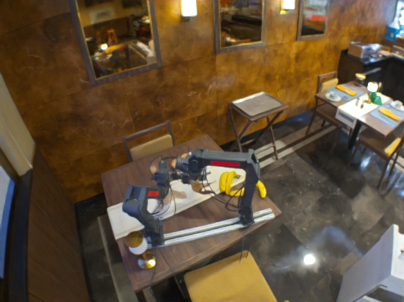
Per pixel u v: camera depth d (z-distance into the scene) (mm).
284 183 2337
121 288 1572
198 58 1989
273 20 2124
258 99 2294
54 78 1476
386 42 3387
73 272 1382
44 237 1192
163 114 2139
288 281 1539
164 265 1024
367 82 3046
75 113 1705
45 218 1324
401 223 1736
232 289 1139
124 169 1579
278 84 2679
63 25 1313
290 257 1696
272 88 2665
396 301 1206
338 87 2392
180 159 1015
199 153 964
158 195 1021
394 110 2000
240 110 2145
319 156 2616
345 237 1755
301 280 1529
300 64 2678
